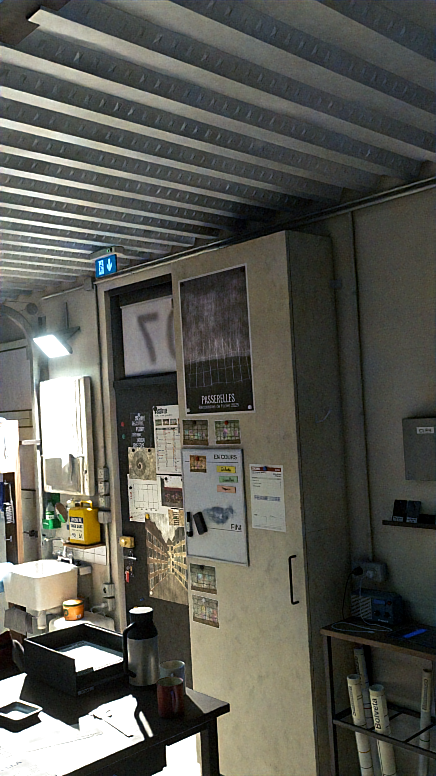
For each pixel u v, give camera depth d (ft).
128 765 6.877
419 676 10.562
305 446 10.820
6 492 17.670
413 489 10.563
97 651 8.809
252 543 11.409
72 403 16.595
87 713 7.574
